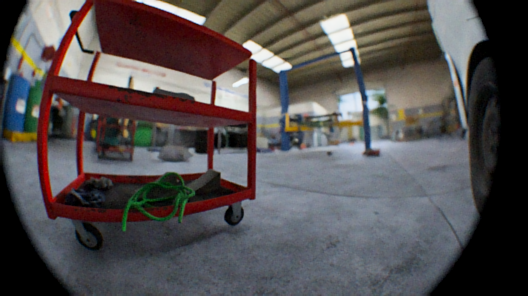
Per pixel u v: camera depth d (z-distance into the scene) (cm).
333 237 38.1
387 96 745.2
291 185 114.7
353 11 364.5
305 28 523.7
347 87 946.7
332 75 1001.1
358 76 375.4
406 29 344.0
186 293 15.6
